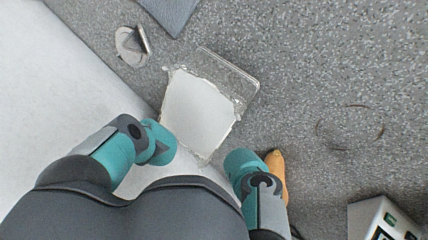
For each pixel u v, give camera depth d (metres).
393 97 0.225
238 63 0.292
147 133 0.117
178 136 0.322
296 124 0.303
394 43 0.199
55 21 0.422
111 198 0.063
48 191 0.057
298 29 0.233
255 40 0.263
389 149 0.258
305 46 0.240
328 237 0.410
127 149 0.093
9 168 0.277
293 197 0.392
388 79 0.218
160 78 0.382
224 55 0.296
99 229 0.051
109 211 0.056
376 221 0.281
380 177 0.285
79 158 0.071
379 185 0.293
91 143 0.080
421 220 0.291
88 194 0.059
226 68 0.267
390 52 0.204
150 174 0.383
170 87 0.271
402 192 0.282
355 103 0.248
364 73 0.226
